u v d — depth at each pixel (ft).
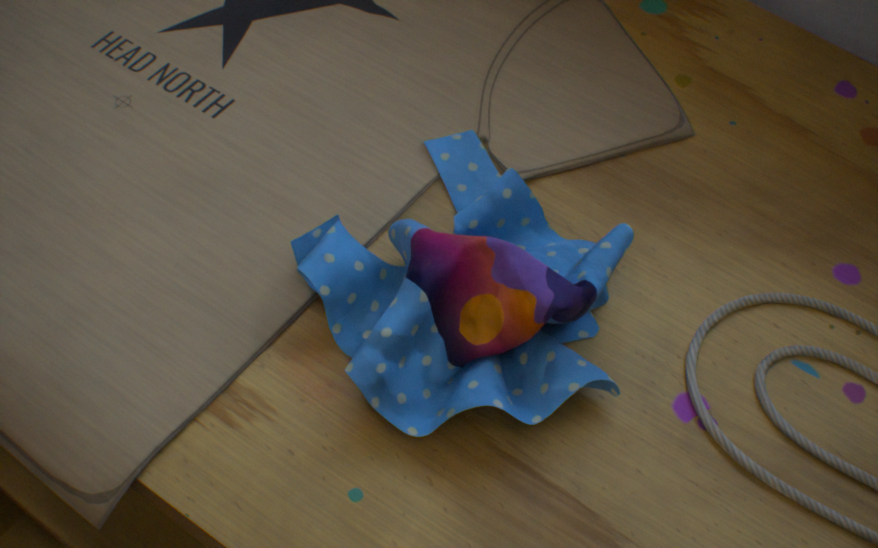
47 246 2.798
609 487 2.485
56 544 5.161
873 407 2.628
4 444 2.519
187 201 2.903
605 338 2.721
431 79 3.203
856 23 3.392
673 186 3.019
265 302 2.729
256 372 2.626
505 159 3.038
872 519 2.450
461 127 3.102
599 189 3.001
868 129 3.191
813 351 2.694
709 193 3.010
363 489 2.461
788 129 3.171
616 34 3.360
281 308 2.723
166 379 2.586
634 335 2.729
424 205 2.944
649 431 2.573
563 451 2.535
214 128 3.059
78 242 2.810
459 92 3.179
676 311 2.776
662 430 2.576
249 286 2.753
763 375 2.647
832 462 2.515
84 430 2.486
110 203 2.889
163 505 2.448
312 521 2.410
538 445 2.542
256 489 2.448
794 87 3.278
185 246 2.816
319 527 2.402
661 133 3.110
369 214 2.905
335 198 2.928
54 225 2.839
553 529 2.421
